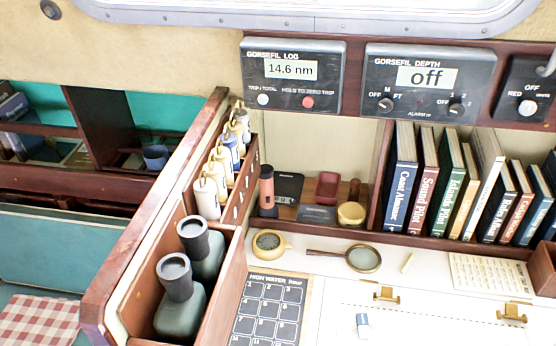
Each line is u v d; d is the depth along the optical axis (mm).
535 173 934
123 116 1171
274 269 979
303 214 1084
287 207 1132
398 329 846
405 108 658
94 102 1032
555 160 929
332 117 1074
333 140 1122
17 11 728
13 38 776
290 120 1105
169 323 489
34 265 1190
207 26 675
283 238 1010
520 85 617
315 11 624
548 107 631
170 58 747
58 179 1102
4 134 1154
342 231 1023
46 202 1196
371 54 611
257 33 663
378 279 945
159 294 553
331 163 1176
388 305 893
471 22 592
